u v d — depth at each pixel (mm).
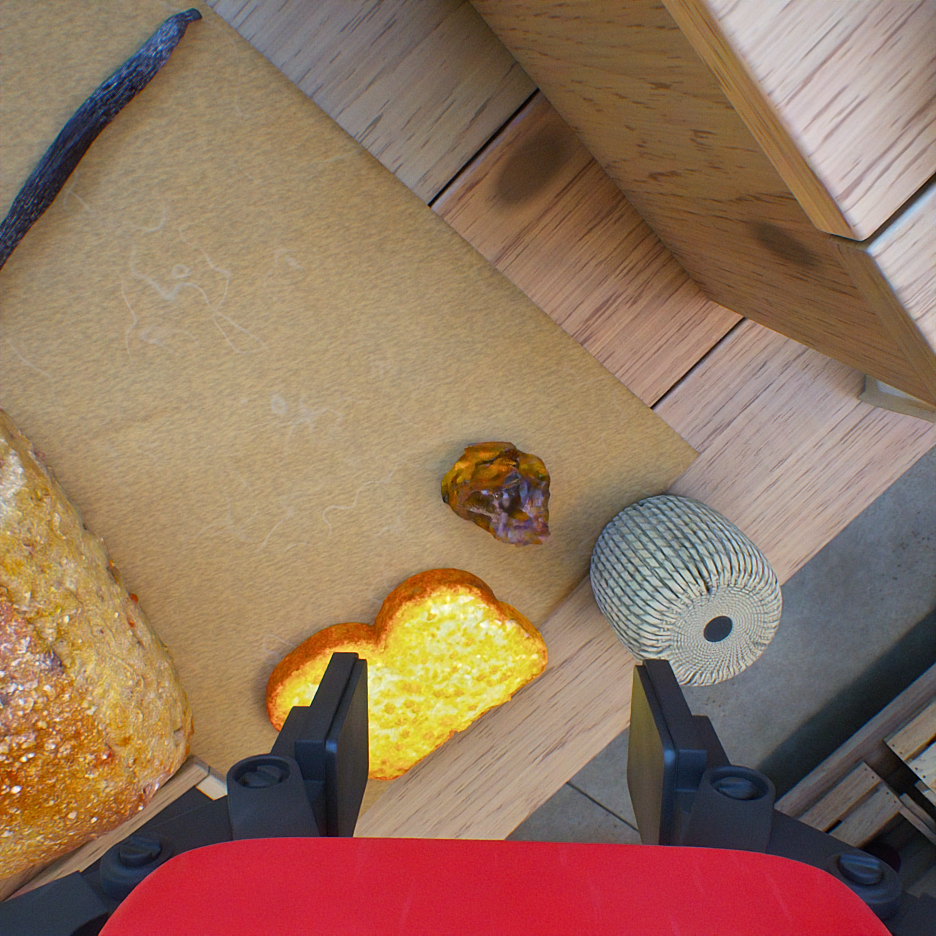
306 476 379
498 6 293
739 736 1705
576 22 247
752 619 383
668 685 176
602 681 471
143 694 335
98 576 325
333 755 155
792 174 186
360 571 405
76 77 297
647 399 406
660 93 239
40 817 313
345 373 364
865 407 440
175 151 314
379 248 346
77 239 318
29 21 288
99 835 345
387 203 340
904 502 1562
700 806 140
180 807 429
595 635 456
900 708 1577
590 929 101
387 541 402
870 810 1531
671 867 115
